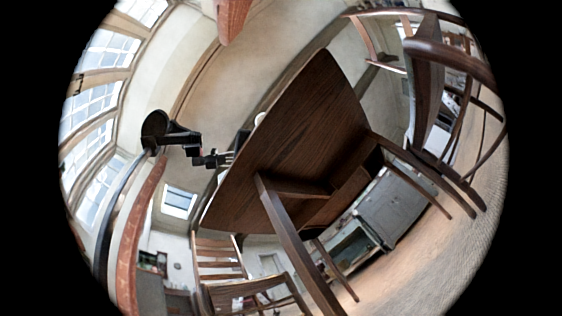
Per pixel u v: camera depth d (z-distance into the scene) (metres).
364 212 1.532
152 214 2.148
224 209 0.482
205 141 2.158
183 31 0.874
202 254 0.676
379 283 0.488
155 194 2.050
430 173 0.311
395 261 0.633
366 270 1.144
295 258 0.226
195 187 2.501
